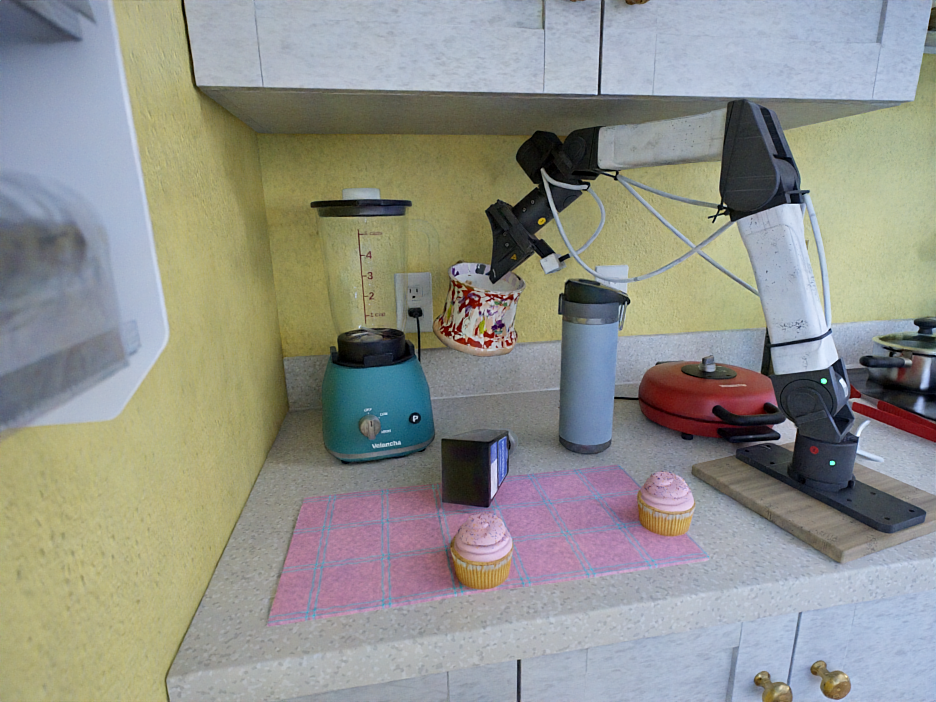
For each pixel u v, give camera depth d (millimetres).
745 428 769
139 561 380
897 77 706
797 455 634
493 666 510
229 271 657
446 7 594
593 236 816
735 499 637
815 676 597
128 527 368
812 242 1109
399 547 557
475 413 942
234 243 689
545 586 498
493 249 864
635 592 488
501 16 607
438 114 740
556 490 666
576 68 629
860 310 1174
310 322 962
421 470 733
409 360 768
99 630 324
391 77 595
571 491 663
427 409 772
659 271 743
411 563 530
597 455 768
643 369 1091
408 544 561
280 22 562
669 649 547
